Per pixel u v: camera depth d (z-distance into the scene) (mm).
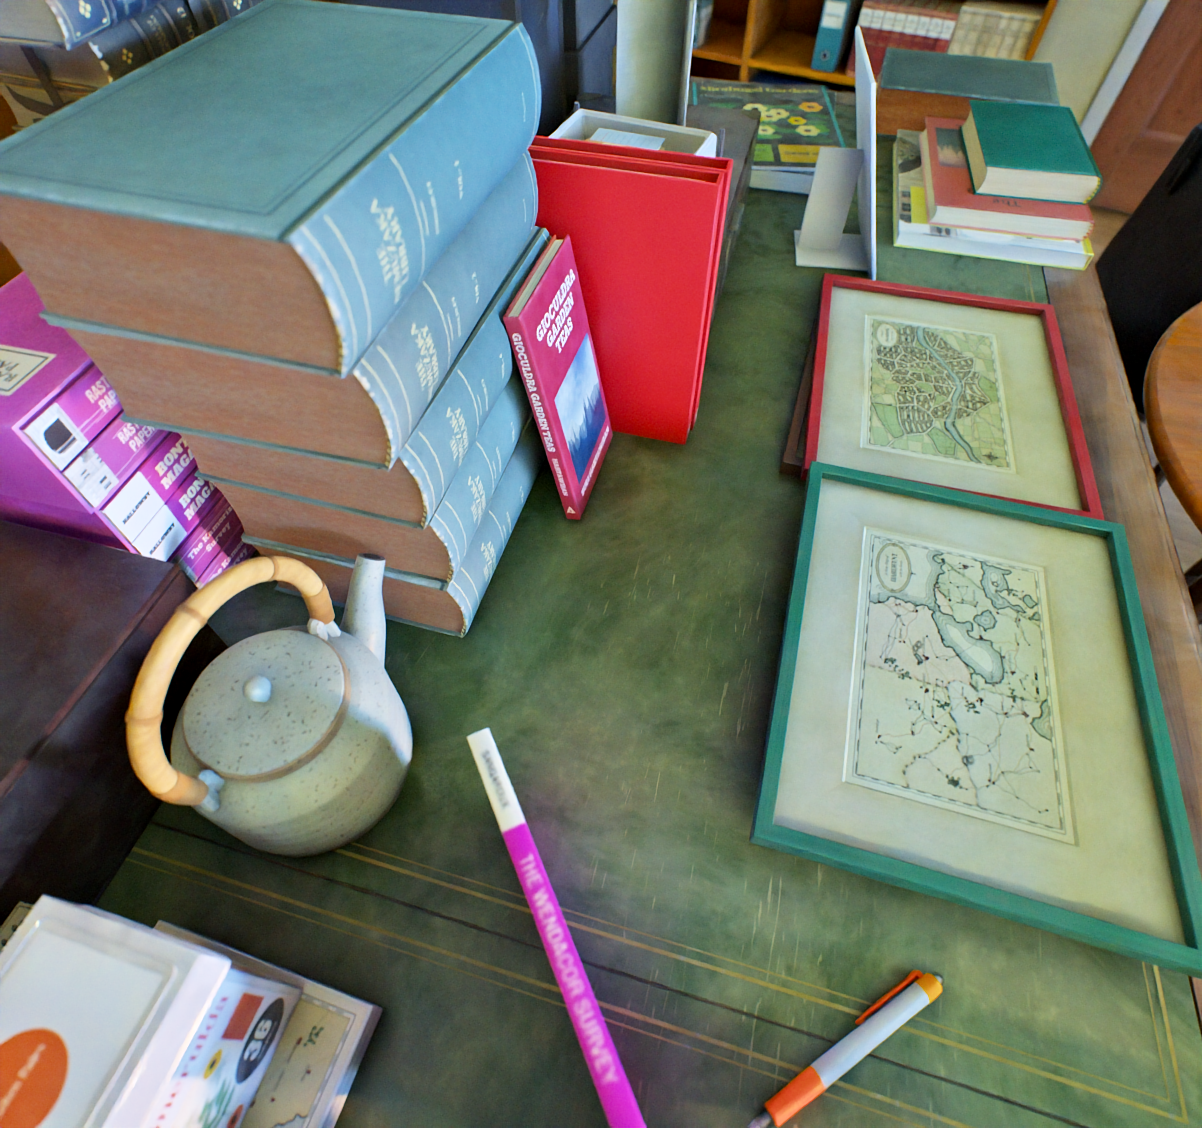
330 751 380
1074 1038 381
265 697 382
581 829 448
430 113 323
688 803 458
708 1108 363
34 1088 247
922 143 995
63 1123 241
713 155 672
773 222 908
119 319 322
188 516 498
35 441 376
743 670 516
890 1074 371
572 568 572
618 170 475
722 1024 385
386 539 460
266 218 261
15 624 392
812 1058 375
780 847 405
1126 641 488
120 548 459
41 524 460
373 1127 359
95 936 275
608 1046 277
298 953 406
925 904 420
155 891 426
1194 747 479
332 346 295
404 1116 361
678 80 758
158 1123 274
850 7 2133
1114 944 370
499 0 669
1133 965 402
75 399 394
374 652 459
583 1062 374
